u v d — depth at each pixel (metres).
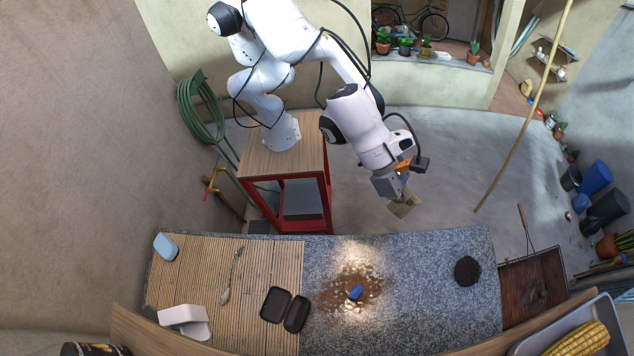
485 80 1.730
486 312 0.451
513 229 1.317
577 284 0.756
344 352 0.477
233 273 0.636
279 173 0.892
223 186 1.420
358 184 1.760
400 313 0.516
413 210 1.574
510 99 2.216
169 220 0.874
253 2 0.316
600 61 0.699
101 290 0.416
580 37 0.830
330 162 1.914
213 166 1.298
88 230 0.417
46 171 0.261
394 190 0.458
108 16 0.352
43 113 0.229
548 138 1.755
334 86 2.100
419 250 0.607
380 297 0.551
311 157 0.916
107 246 0.494
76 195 0.378
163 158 0.846
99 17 0.316
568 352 0.086
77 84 0.329
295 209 1.424
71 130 0.344
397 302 0.535
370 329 0.505
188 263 0.665
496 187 1.552
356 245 0.646
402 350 0.454
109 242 0.507
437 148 1.862
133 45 0.536
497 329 0.406
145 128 0.715
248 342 0.511
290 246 0.668
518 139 0.890
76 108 0.349
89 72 0.365
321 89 2.140
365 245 0.642
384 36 1.601
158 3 1.105
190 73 1.885
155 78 0.727
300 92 2.179
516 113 2.046
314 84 2.088
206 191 1.086
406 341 0.467
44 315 0.178
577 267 0.893
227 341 0.513
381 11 2.935
